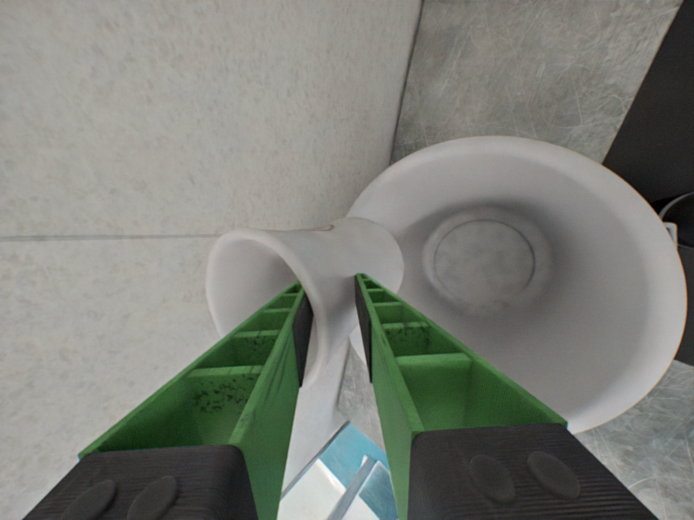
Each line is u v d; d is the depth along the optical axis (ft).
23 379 0.674
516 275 1.344
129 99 0.668
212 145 0.866
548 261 1.253
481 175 0.838
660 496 1.114
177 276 0.909
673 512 1.094
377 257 0.512
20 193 0.575
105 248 0.724
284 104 1.037
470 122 1.420
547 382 0.738
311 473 6.472
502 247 1.370
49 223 0.624
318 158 1.285
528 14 1.207
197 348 1.067
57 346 0.707
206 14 0.742
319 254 0.360
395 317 0.252
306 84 1.091
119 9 0.607
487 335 1.249
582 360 0.683
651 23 0.978
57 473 0.803
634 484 1.163
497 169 0.736
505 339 1.145
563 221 0.841
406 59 1.638
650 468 1.123
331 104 1.242
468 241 1.480
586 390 0.606
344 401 2.380
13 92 0.527
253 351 0.202
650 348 0.501
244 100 0.905
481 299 1.471
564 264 1.063
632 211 0.493
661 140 0.990
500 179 0.830
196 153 0.835
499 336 1.198
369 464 5.308
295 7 0.948
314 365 0.326
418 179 0.877
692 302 0.988
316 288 0.301
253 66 0.893
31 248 0.613
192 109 0.788
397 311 0.250
